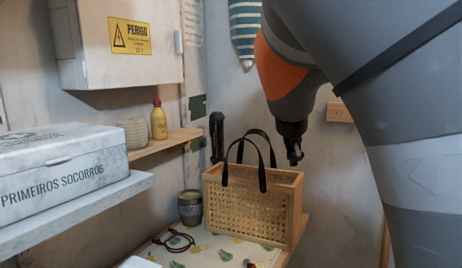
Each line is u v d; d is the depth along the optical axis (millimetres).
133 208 814
